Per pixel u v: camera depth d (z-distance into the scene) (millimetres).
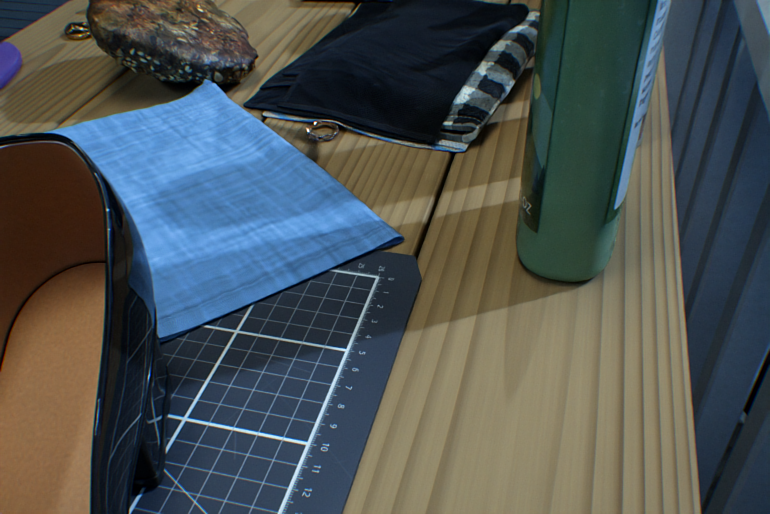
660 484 263
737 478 478
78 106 504
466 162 436
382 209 400
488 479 265
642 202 401
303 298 340
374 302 337
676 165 994
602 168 306
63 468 231
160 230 376
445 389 299
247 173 421
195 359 311
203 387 299
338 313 332
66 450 234
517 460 271
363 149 450
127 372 222
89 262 279
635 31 271
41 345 254
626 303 337
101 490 202
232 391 297
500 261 363
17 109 499
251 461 270
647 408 290
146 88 522
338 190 399
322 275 353
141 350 234
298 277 348
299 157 422
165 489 261
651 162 433
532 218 334
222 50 501
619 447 275
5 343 254
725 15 755
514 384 300
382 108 464
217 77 496
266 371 305
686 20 1009
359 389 296
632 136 305
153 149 444
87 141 454
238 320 329
